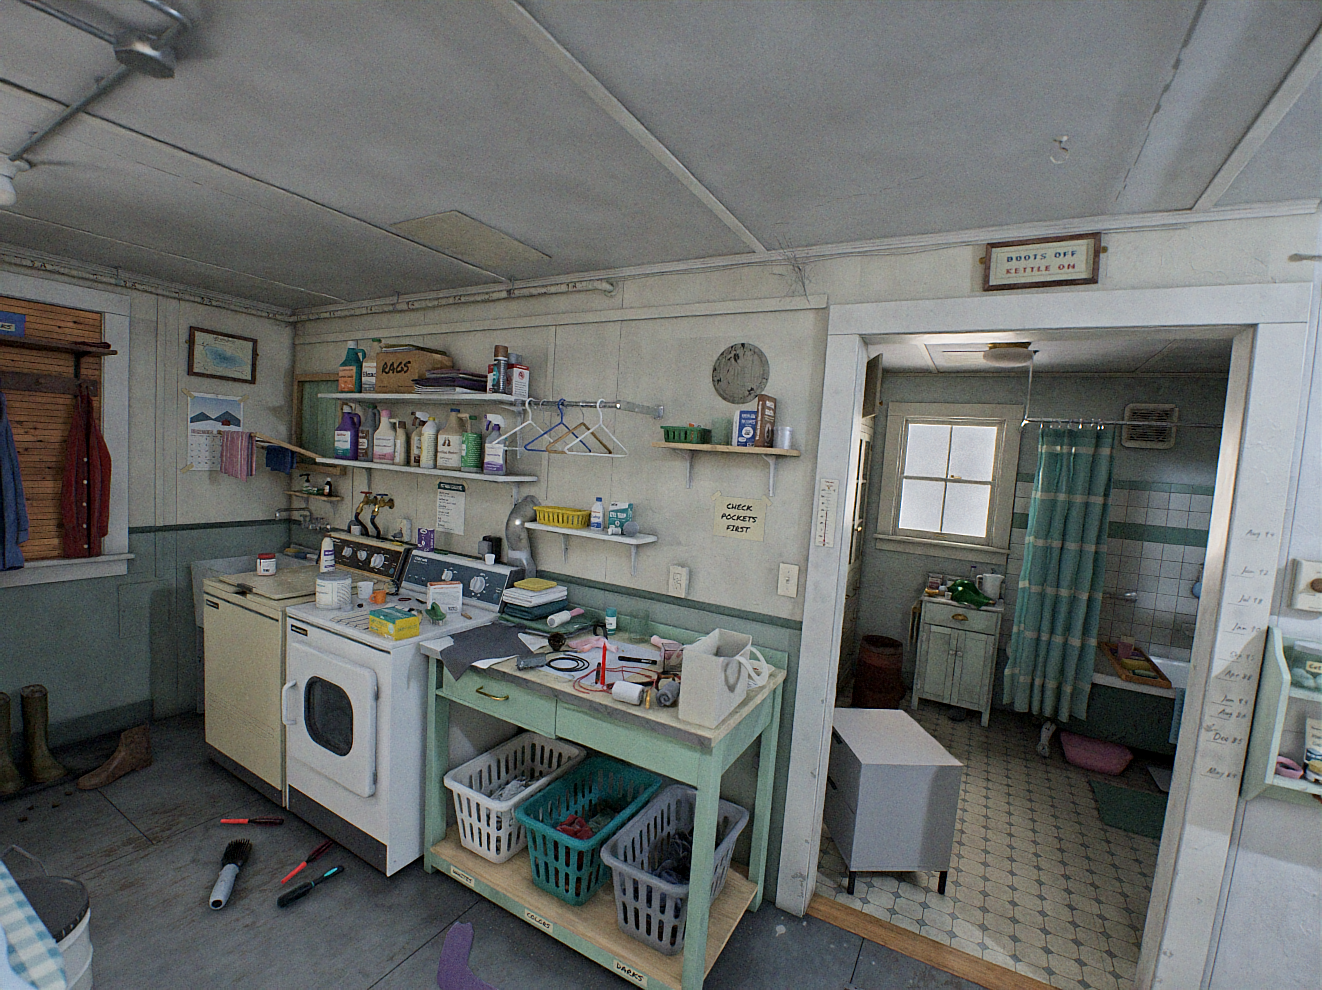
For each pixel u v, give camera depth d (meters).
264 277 2.840
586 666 1.994
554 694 1.800
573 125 1.344
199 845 2.210
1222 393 3.467
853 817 2.220
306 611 2.325
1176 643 3.611
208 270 2.760
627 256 2.234
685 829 2.188
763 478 2.128
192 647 3.263
